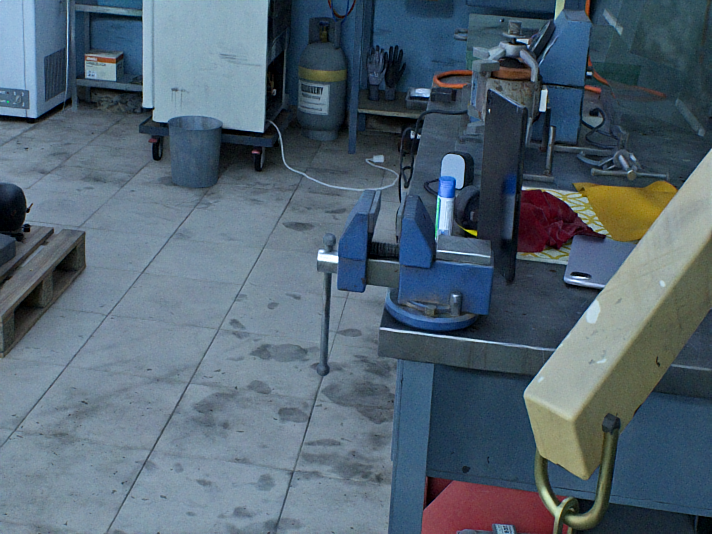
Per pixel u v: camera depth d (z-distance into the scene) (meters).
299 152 5.883
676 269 0.760
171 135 5.160
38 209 4.757
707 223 0.777
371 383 3.421
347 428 3.150
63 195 4.957
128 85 6.326
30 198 4.888
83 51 6.592
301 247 4.519
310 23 6.101
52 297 3.825
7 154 5.505
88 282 4.035
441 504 2.223
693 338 1.401
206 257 4.347
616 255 1.627
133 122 6.258
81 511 2.689
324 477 2.900
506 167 1.532
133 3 6.213
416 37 6.253
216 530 2.650
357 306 3.982
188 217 4.784
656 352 0.760
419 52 6.273
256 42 5.276
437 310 1.375
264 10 5.228
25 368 3.372
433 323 1.364
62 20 6.299
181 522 2.672
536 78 2.026
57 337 3.589
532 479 1.500
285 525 2.688
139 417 3.135
